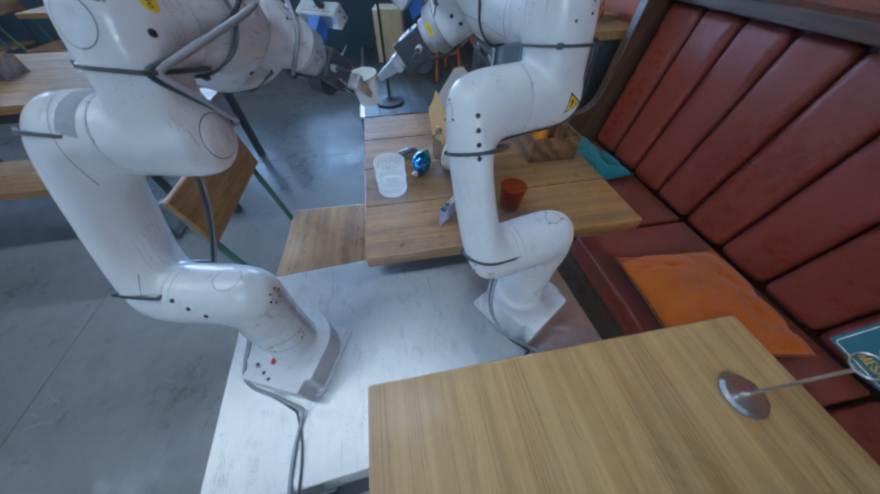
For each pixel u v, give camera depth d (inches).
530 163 33.28
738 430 15.72
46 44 107.32
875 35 24.61
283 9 14.74
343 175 80.74
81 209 10.75
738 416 16.16
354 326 22.90
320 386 19.21
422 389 17.16
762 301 30.00
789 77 30.37
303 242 40.09
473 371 17.83
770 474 14.48
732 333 19.40
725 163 36.52
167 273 13.18
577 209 27.88
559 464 14.76
